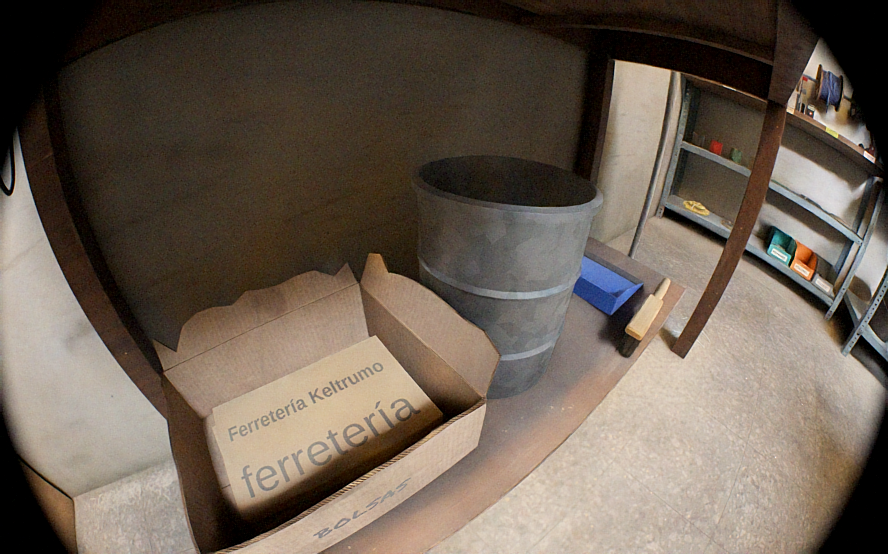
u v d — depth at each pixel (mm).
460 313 370
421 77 443
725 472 442
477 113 548
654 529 389
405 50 400
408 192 552
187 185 314
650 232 1429
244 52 271
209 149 312
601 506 449
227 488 303
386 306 439
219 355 370
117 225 264
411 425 349
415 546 282
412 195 561
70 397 261
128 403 357
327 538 255
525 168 448
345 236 518
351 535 287
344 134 425
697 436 534
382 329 477
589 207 291
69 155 171
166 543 308
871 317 461
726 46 209
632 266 783
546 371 500
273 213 418
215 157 323
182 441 267
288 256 468
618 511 435
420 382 444
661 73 926
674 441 536
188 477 231
